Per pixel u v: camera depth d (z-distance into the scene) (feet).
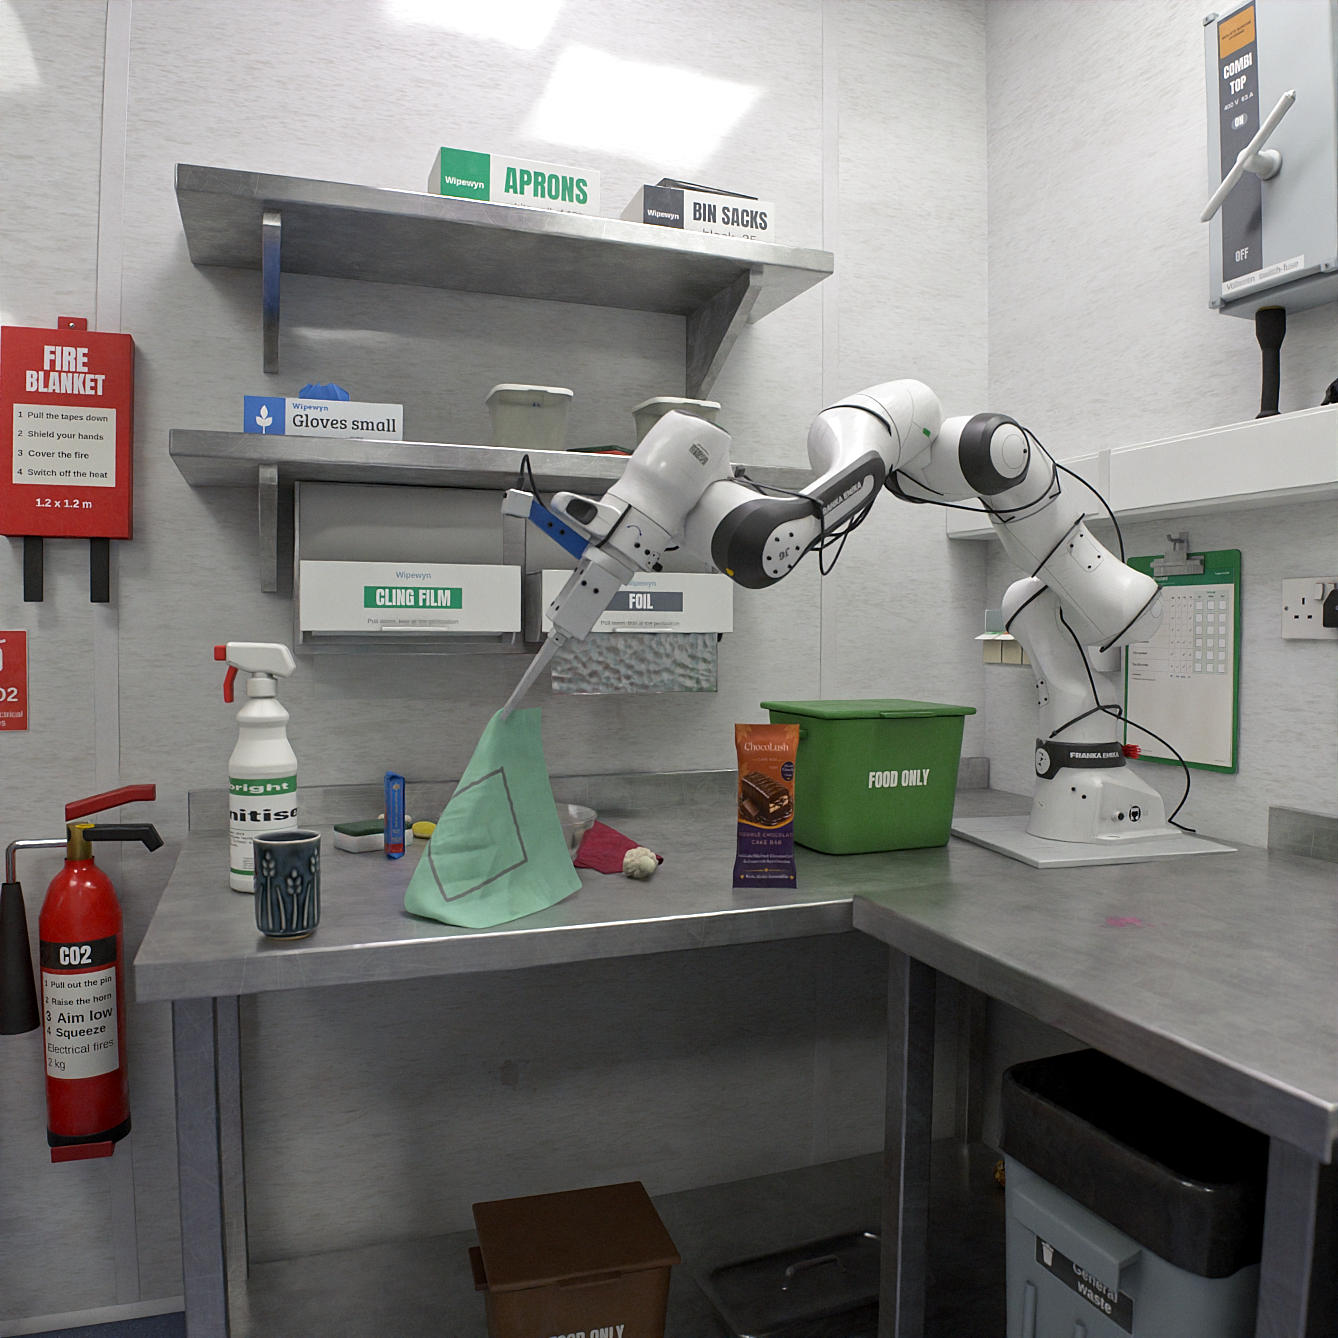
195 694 5.239
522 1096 5.889
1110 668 5.758
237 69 5.212
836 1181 6.233
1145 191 5.554
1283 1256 2.282
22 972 4.722
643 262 5.191
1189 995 2.774
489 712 5.769
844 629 6.533
